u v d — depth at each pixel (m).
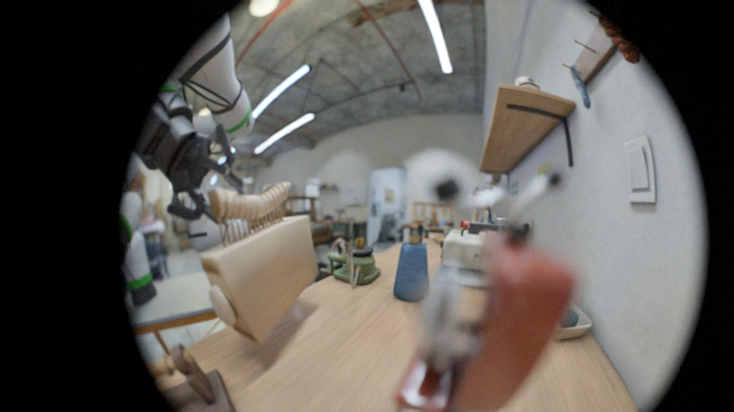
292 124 1.465
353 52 1.232
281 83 1.404
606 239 0.199
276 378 0.122
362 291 0.411
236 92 0.123
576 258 0.318
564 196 0.391
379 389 0.154
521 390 0.051
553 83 0.268
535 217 0.647
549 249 0.493
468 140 3.134
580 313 0.227
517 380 0.050
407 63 1.591
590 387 0.079
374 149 3.824
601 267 0.209
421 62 1.559
